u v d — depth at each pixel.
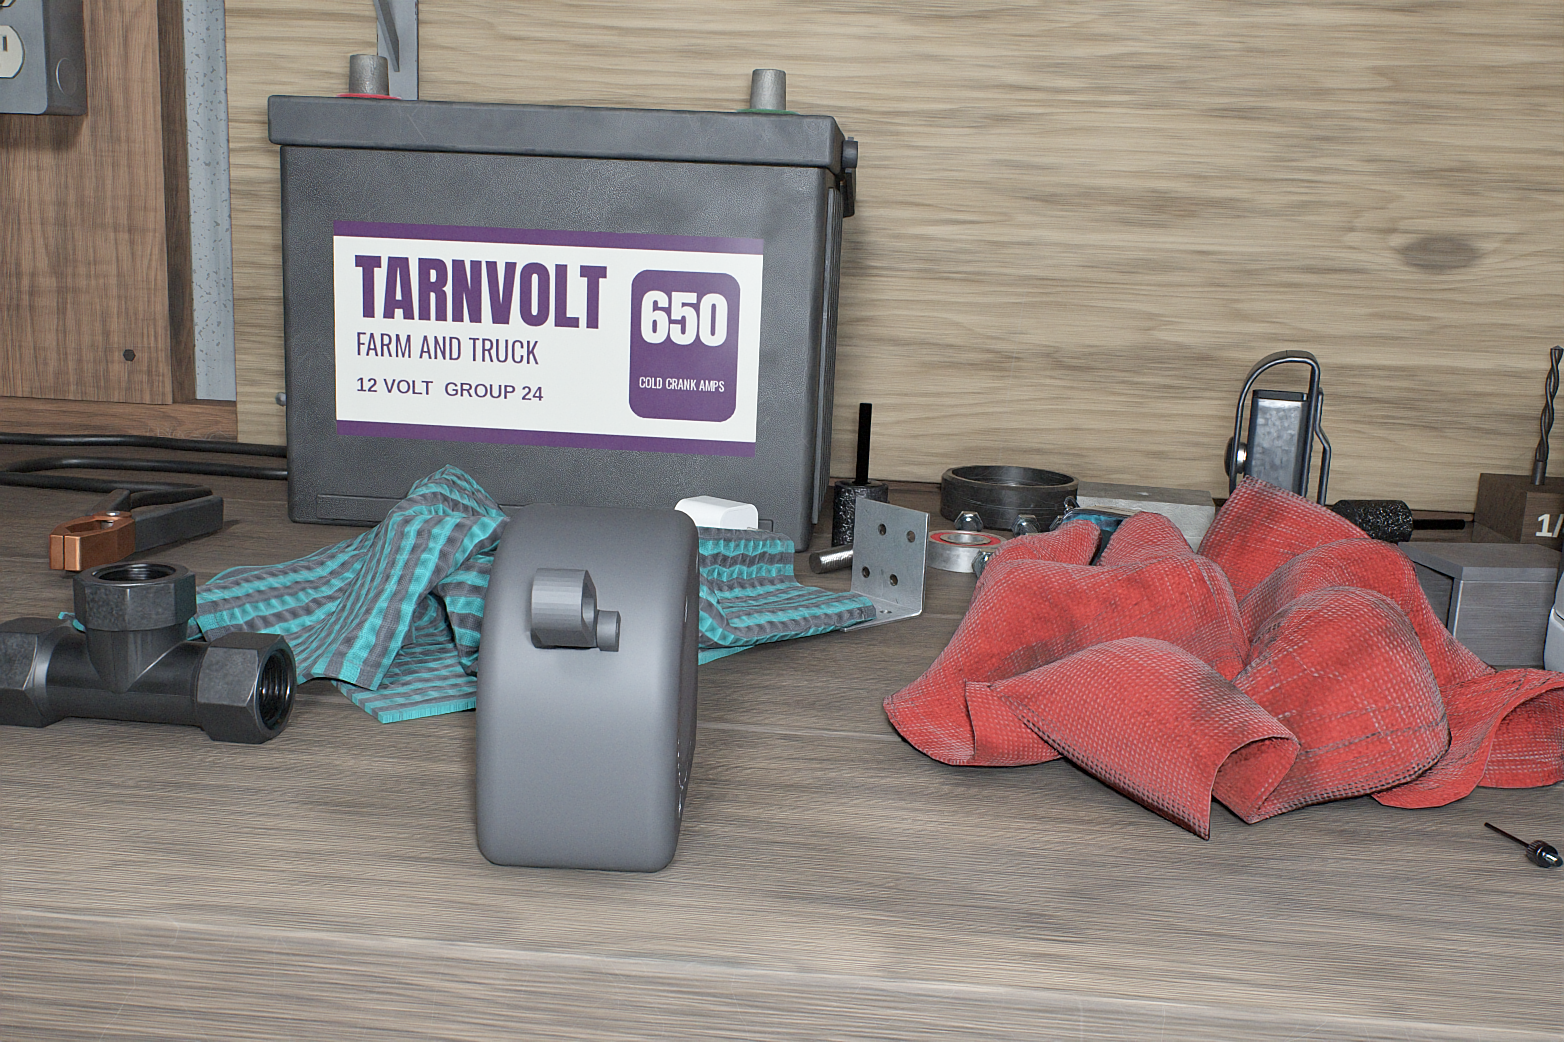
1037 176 0.835
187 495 0.728
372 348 0.686
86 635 0.411
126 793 0.375
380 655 0.451
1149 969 0.307
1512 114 0.807
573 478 0.691
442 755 0.411
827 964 0.303
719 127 0.651
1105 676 0.391
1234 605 0.426
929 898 0.335
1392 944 0.323
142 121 0.888
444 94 0.853
